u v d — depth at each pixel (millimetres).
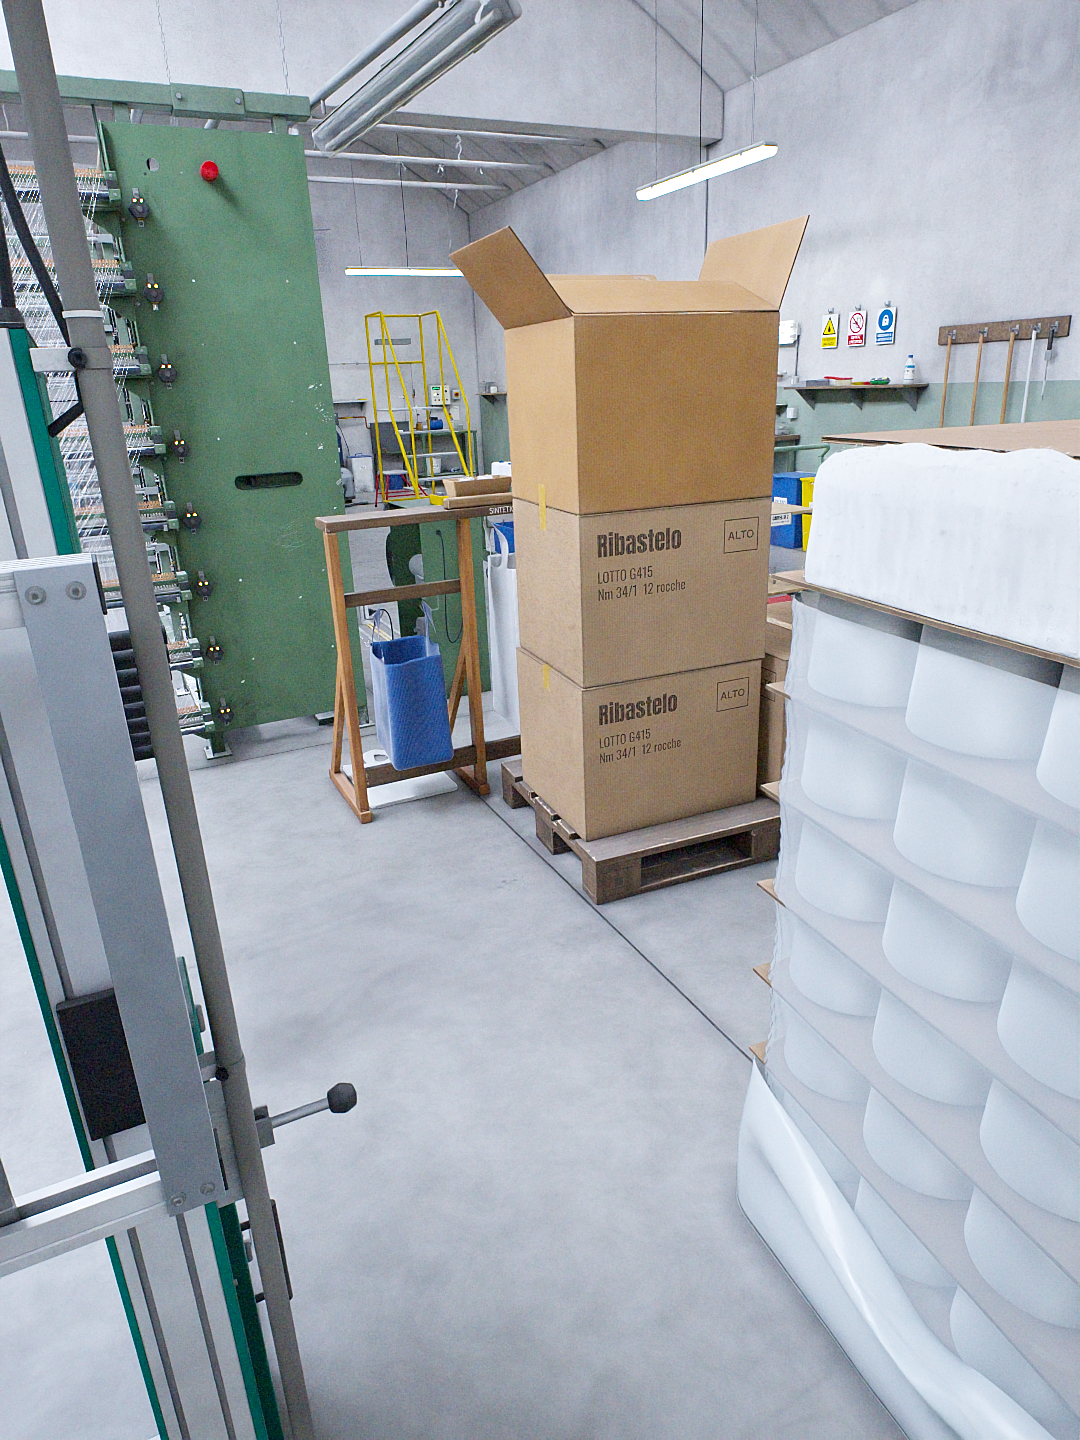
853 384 7165
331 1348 1439
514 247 2145
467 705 4301
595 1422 1321
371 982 2322
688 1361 1397
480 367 13827
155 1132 718
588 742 2574
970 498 942
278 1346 1024
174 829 800
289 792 3447
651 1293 1504
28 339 685
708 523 2511
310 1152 1811
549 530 2556
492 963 2378
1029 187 5738
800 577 1261
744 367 2406
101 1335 1474
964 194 6145
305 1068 2037
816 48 7021
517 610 3112
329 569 2892
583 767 2597
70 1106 848
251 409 3501
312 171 12161
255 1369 1117
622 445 2345
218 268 3314
